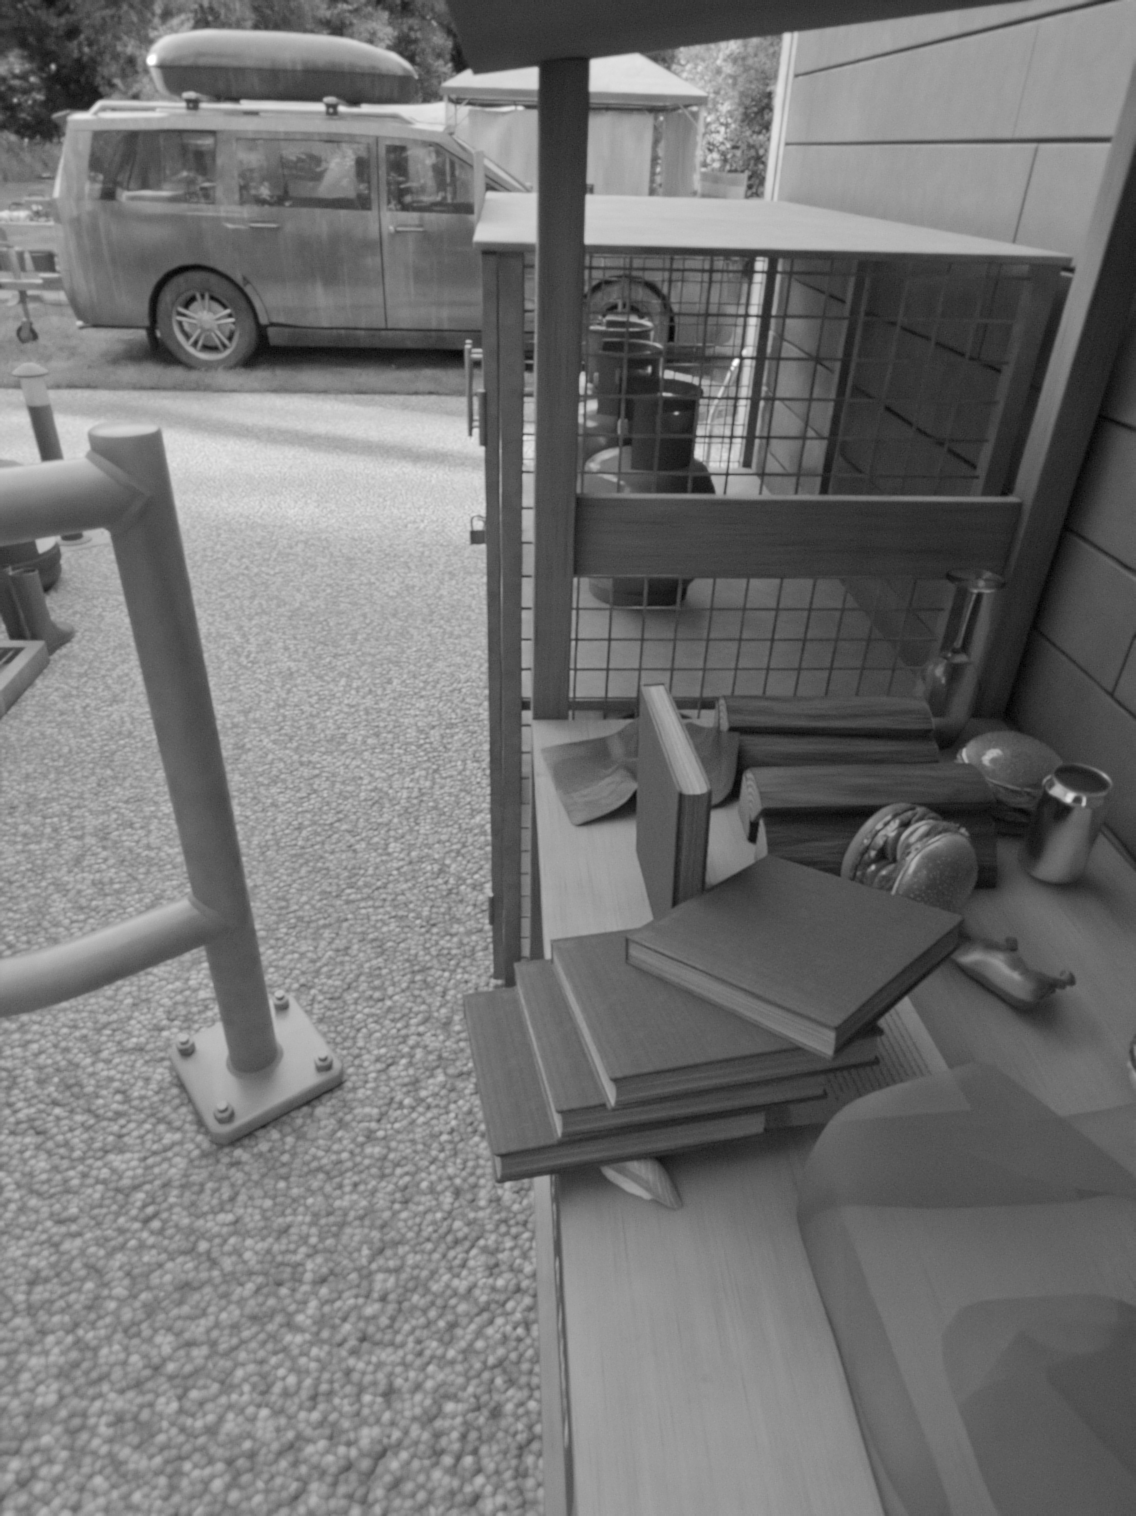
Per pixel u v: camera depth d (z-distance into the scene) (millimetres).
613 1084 668
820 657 1674
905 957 736
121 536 1120
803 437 1304
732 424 1289
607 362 1991
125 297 6240
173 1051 1646
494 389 1235
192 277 6210
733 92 14806
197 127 5926
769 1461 570
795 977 715
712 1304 647
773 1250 680
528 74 10836
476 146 13402
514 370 1224
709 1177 728
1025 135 1302
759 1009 706
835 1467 569
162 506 1120
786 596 1903
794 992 696
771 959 740
